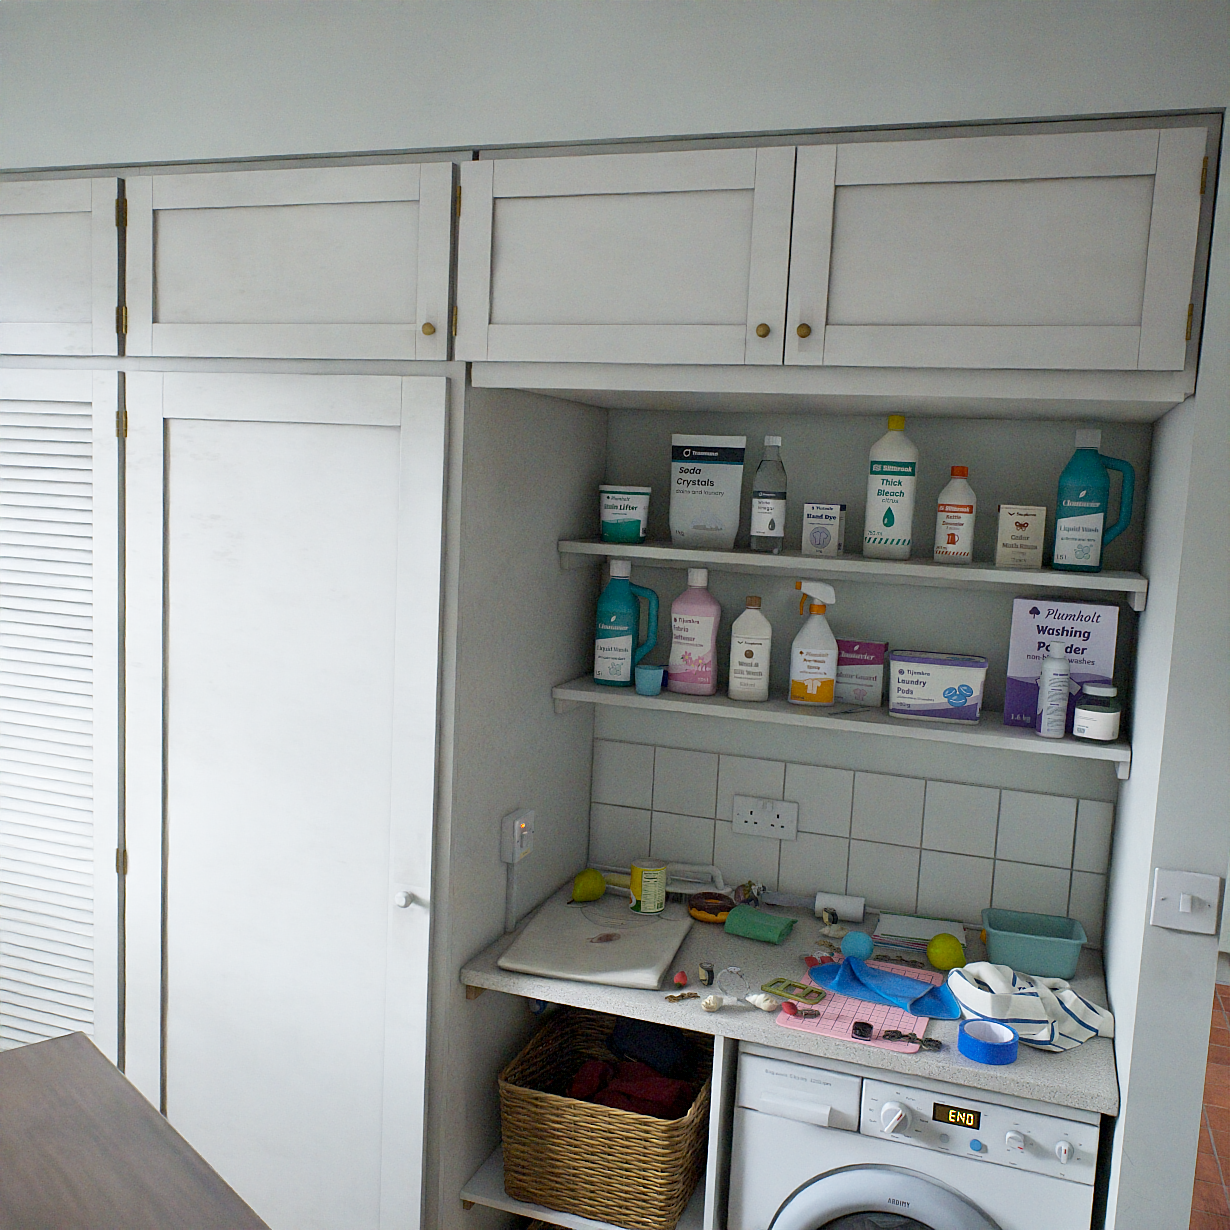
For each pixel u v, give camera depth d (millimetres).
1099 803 2442
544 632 2474
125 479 2306
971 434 2470
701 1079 2546
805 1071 2066
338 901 2219
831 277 1821
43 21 2246
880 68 1760
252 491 2200
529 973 2205
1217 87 1619
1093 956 2428
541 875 2569
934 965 2309
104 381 2278
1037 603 2311
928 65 1738
